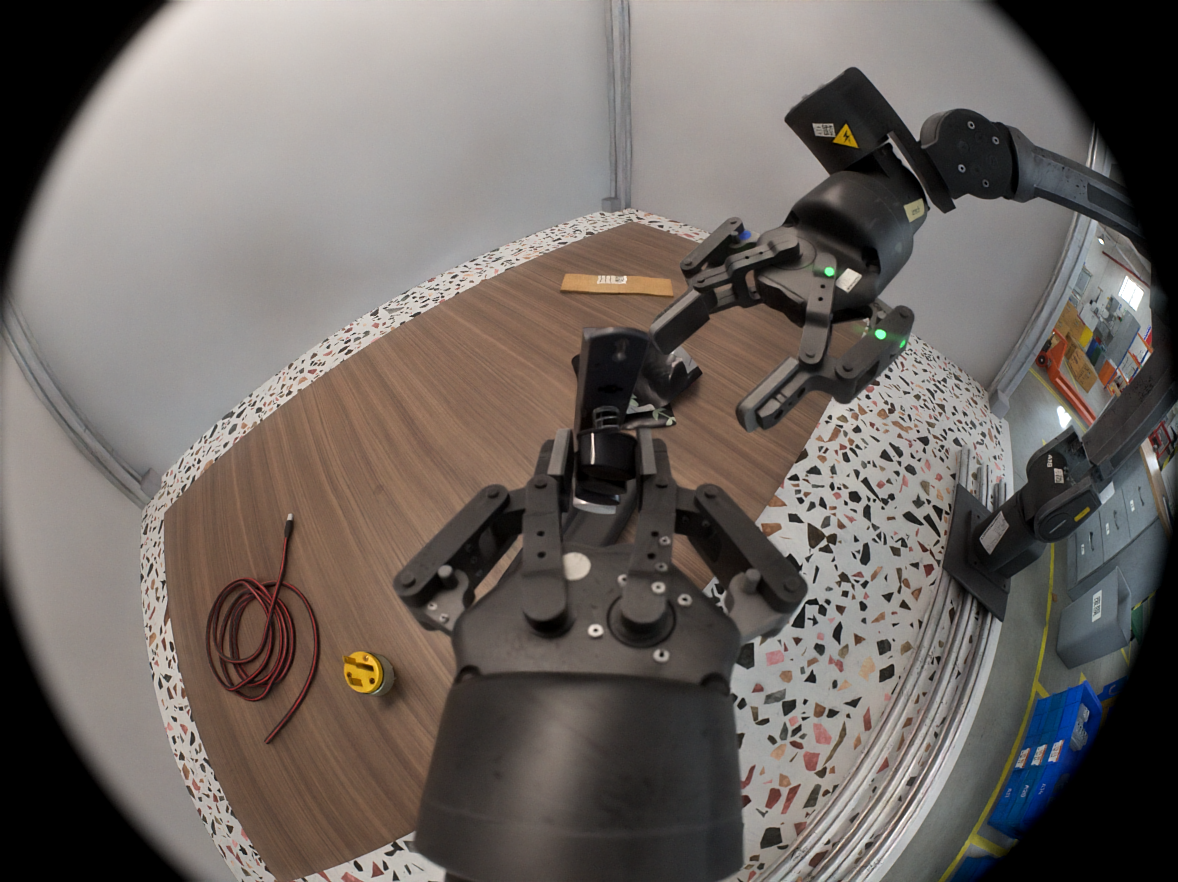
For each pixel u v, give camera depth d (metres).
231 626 0.248
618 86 0.626
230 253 0.359
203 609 0.258
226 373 0.452
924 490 0.331
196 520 0.339
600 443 0.159
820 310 0.147
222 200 0.297
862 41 0.236
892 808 0.119
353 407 0.460
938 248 0.403
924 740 0.146
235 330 0.433
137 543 0.290
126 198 0.143
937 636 0.207
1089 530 0.484
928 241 0.413
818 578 0.290
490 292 0.624
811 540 0.316
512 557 0.325
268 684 0.214
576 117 0.660
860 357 0.133
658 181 0.797
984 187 0.087
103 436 0.252
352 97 0.347
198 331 0.373
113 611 0.160
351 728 0.212
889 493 0.336
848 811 0.128
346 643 0.265
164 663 0.193
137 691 0.125
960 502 0.285
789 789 0.170
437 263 0.681
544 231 0.813
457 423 0.430
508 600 0.102
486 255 0.741
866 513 0.325
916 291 0.490
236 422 0.466
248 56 0.162
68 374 0.152
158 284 0.271
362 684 0.212
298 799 0.148
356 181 0.458
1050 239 0.178
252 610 0.272
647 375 0.446
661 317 0.200
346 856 0.118
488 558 0.138
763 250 0.177
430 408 0.448
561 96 0.597
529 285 0.630
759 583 0.102
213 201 0.285
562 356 0.497
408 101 0.418
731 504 0.128
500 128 0.572
